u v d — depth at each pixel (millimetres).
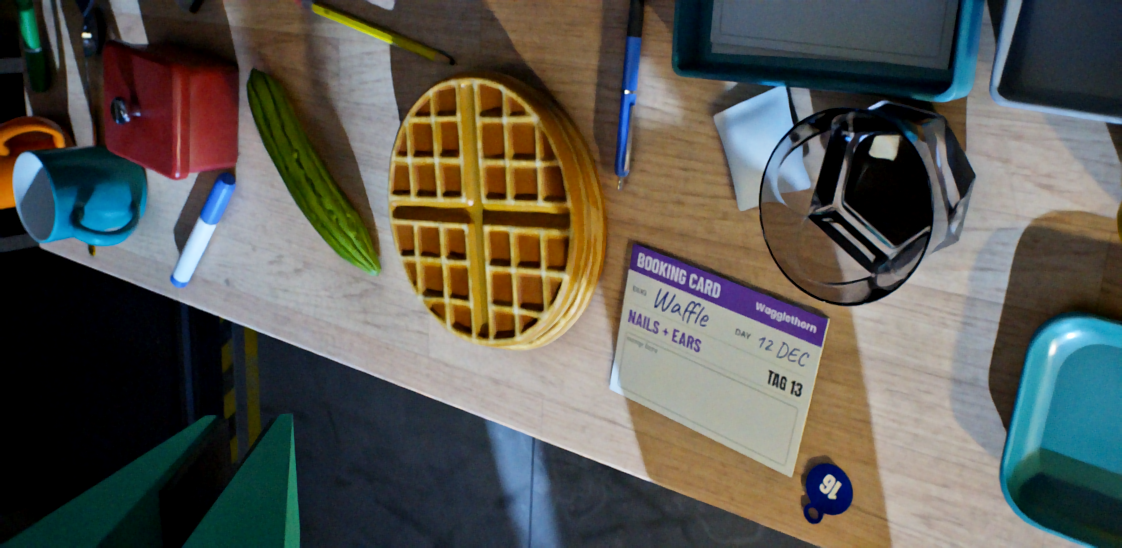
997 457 546
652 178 643
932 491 571
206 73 842
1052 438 523
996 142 516
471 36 710
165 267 997
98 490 152
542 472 1940
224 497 149
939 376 556
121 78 862
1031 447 529
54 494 3218
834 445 602
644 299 661
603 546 1883
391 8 750
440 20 724
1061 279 510
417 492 2169
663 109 629
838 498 605
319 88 814
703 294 634
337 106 805
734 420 638
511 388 750
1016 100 476
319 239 849
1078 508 521
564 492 1916
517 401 749
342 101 801
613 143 655
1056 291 512
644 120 638
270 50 841
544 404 733
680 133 625
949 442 560
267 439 174
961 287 540
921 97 501
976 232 530
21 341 3155
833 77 552
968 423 552
